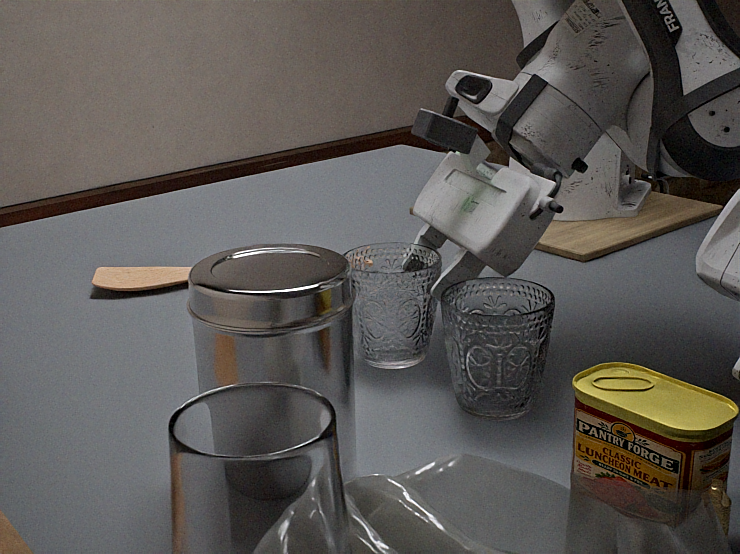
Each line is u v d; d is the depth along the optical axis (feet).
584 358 2.901
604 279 3.530
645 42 2.516
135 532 2.118
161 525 2.141
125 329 3.203
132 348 3.055
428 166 5.229
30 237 4.202
